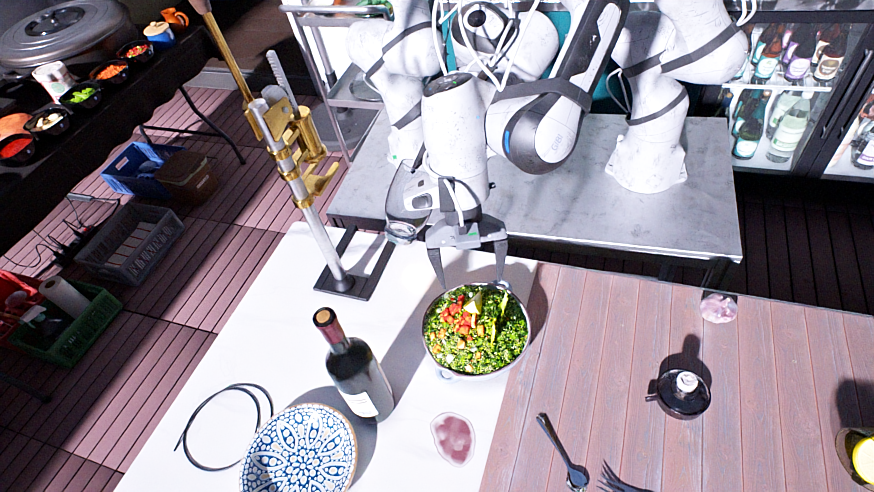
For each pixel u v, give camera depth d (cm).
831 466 73.4
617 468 77.3
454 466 81.3
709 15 88.4
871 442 68.0
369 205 133.2
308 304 106.9
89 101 204.4
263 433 86.9
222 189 285.6
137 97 222.9
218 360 101.4
